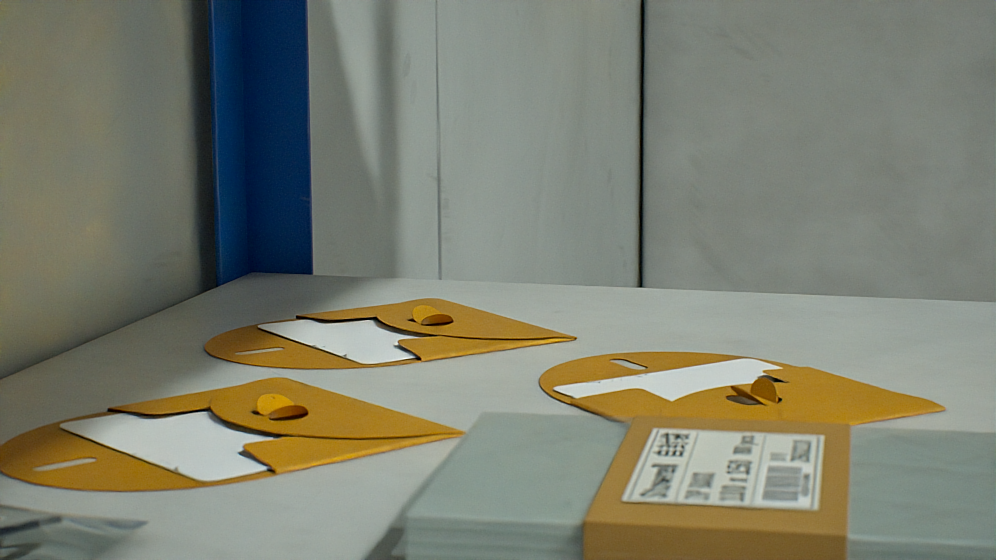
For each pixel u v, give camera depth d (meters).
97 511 0.507
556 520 0.440
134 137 0.794
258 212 0.885
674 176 1.900
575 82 1.612
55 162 0.728
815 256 1.878
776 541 0.427
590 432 0.516
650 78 1.890
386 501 0.515
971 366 0.678
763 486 0.460
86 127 0.752
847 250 1.868
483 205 1.338
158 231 0.820
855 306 0.794
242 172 0.880
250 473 0.541
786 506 0.443
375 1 1.091
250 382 0.646
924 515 0.439
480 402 0.628
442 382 0.657
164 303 0.829
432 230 1.219
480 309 0.791
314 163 1.004
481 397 0.635
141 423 0.597
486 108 1.336
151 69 0.807
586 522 0.434
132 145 0.792
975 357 0.693
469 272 1.310
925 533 0.429
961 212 1.834
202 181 0.863
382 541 0.480
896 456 0.494
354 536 0.484
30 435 0.585
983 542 0.422
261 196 0.884
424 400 0.631
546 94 1.511
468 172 1.297
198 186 0.859
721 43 1.866
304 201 0.878
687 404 0.609
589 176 1.683
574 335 0.737
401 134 1.148
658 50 1.883
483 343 0.712
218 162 0.853
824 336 0.732
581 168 1.649
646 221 1.916
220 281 0.861
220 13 0.848
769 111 1.865
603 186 1.744
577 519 0.437
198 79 0.855
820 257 1.876
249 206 0.886
